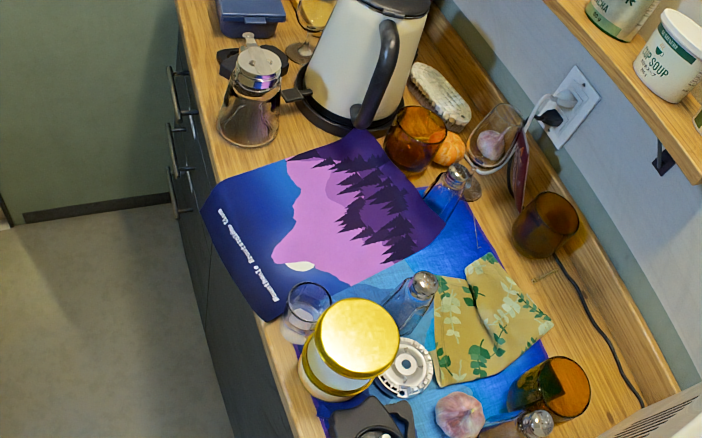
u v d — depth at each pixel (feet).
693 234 1.881
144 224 5.018
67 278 4.435
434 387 1.904
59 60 3.289
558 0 1.852
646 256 2.121
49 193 4.392
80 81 3.531
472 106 3.005
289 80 2.677
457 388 1.925
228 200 2.133
